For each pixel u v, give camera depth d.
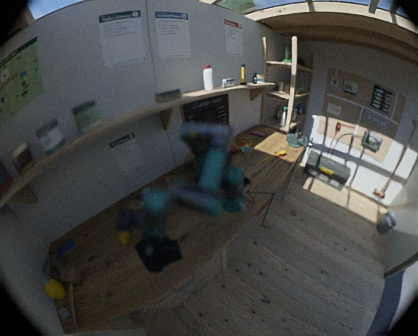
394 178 0.911
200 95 0.641
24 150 0.208
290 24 0.914
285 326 0.530
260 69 1.174
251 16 0.822
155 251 0.496
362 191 1.468
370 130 1.106
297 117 1.690
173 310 0.761
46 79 0.239
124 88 0.539
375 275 0.487
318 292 0.698
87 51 0.325
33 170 0.226
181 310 0.767
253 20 0.821
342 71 1.089
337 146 1.648
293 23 0.871
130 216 0.348
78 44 0.275
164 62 0.610
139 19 0.393
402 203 0.674
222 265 0.927
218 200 0.347
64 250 0.379
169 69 0.649
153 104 0.577
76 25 0.210
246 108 1.271
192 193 0.361
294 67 0.947
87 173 0.553
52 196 0.415
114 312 0.245
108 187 0.670
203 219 0.633
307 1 0.416
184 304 0.818
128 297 0.317
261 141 1.183
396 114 0.671
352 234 1.039
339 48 0.943
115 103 0.541
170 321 0.666
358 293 0.463
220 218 0.628
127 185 0.759
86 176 0.553
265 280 0.950
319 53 1.205
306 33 1.067
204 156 0.512
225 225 0.595
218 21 0.658
